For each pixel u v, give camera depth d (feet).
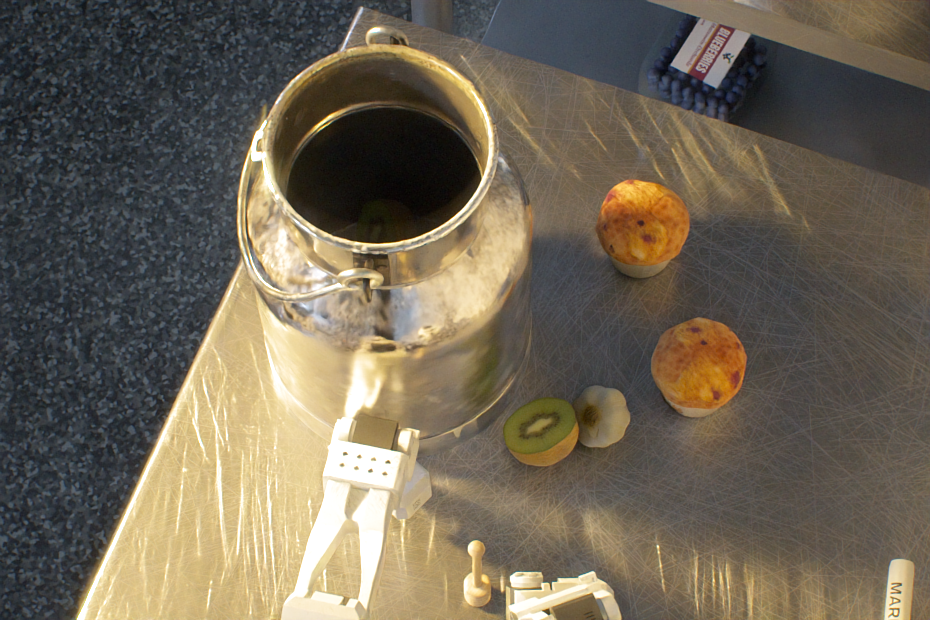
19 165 9.542
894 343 5.930
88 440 9.017
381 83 5.258
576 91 6.266
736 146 6.184
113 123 9.615
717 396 5.675
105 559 5.737
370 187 5.925
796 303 5.984
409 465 5.227
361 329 5.191
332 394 5.526
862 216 6.086
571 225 6.095
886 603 5.601
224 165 9.517
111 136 9.589
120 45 9.775
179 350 9.170
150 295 9.275
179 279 9.302
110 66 9.732
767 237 6.067
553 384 5.906
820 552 5.697
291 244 5.212
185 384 5.933
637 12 8.822
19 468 8.974
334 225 6.033
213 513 5.780
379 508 5.072
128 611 5.677
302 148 5.290
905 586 5.591
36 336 9.211
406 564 5.712
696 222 6.090
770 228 6.078
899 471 5.782
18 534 8.859
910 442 5.814
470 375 5.483
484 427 5.847
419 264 5.051
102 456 8.987
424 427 5.654
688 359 5.682
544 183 6.150
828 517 5.735
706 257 6.046
